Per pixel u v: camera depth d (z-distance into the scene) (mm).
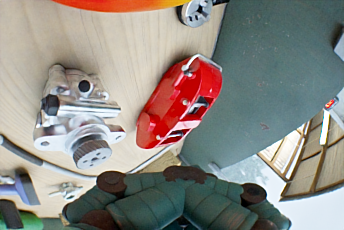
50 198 291
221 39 345
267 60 269
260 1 221
